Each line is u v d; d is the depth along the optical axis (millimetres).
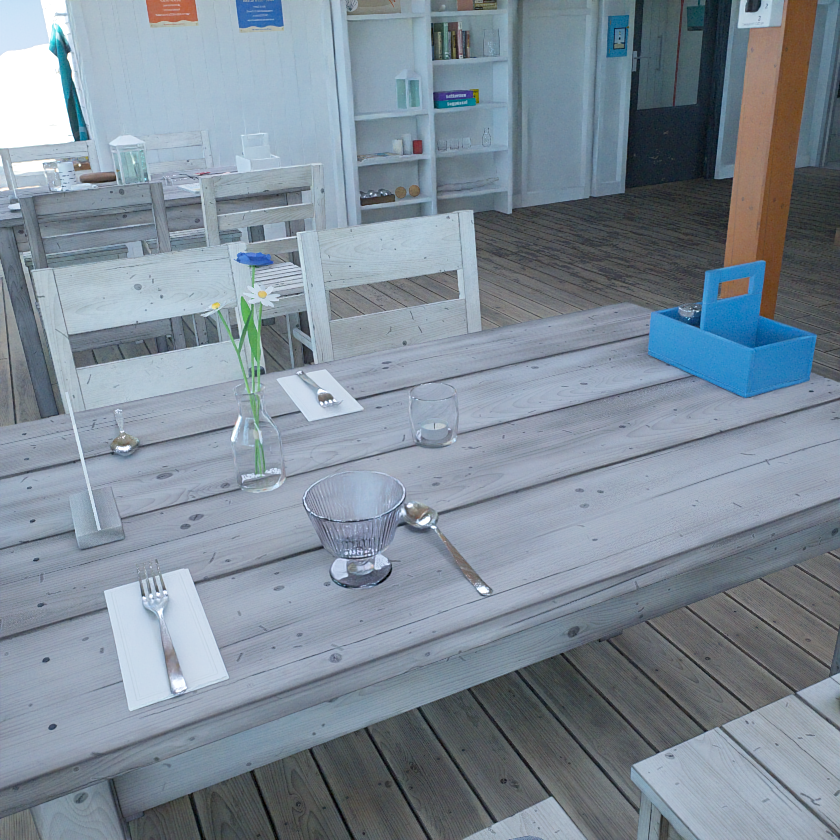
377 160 5815
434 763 1603
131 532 969
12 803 646
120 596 852
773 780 974
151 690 724
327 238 1835
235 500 1026
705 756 1010
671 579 973
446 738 1658
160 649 773
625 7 6432
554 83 6414
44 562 920
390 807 1516
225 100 5440
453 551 884
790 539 1044
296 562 898
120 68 5114
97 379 1699
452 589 841
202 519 988
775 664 1805
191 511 1007
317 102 5697
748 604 1995
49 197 2509
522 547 904
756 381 1226
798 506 953
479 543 915
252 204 3301
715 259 4901
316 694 737
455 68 6031
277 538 943
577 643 943
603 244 5365
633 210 6309
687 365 1327
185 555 920
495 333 1548
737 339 1327
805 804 945
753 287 1301
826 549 1085
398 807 1515
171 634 792
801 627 1911
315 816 1507
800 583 2060
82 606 844
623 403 1236
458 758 1611
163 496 1045
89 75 5043
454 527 947
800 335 1265
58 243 2582
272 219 2848
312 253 1827
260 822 1501
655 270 4741
